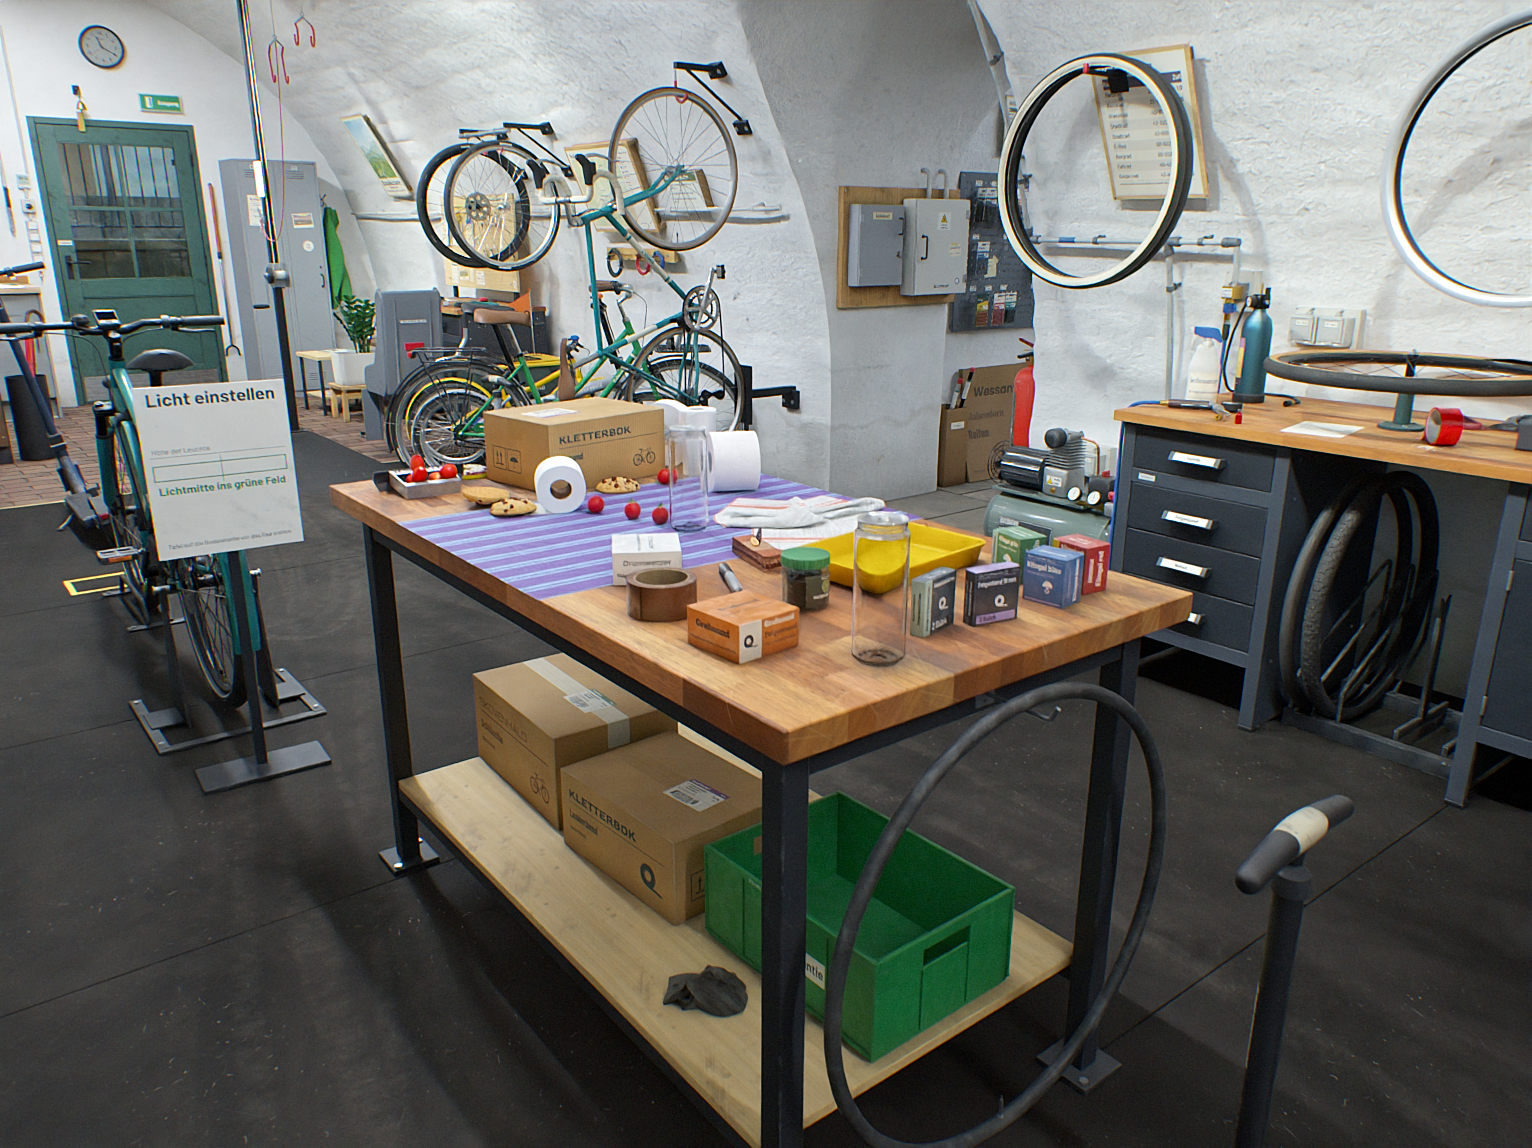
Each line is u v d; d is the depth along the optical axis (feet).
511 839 7.100
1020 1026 6.469
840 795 6.543
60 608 13.383
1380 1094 5.987
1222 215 11.632
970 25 16.383
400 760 7.840
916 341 18.431
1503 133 9.367
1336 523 10.334
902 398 18.570
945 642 4.652
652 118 18.097
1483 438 9.260
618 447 7.444
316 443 23.415
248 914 7.481
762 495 7.167
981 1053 6.256
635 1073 6.094
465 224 24.868
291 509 9.076
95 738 10.021
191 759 9.636
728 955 5.983
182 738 10.027
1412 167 10.020
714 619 4.459
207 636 11.064
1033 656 4.619
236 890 7.749
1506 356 10.106
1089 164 12.496
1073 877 7.952
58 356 27.581
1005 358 21.151
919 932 6.154
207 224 28.905
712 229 16.508
